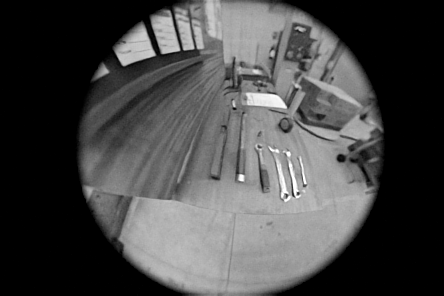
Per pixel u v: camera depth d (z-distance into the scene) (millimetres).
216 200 260
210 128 441
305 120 1536
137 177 133
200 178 301
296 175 293
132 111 115
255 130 427
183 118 285
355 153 866
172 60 170
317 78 2469
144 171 151
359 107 891
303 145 371
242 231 766
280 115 501
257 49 2188
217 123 462
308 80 1333
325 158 1205
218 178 275
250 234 744
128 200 834
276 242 669
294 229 721
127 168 114
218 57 540
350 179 934
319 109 1220
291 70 1077
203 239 716
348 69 1683
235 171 314
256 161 334
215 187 283
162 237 683
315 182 270
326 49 1566
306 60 1857
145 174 153
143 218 773
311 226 703
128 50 62
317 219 734
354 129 1668
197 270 518
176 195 265
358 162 1037
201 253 629
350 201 750
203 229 778
